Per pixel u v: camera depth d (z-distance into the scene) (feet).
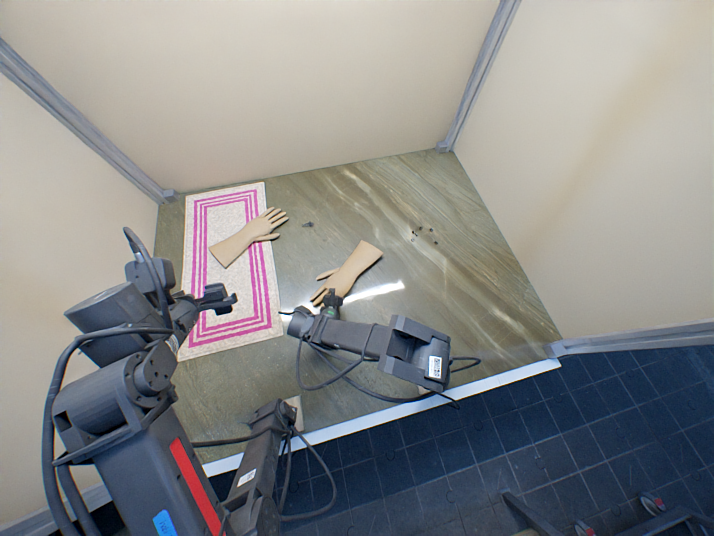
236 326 2.477
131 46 1.840
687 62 1.305
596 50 1.681
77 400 0.684
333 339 1.494
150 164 2.725
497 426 4.114
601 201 1.868
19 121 1.743
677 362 4.582
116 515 3.087
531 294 2.684
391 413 2.199
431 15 2.147
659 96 1.438
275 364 2.346
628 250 1.768
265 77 2.256
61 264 1.815
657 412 4.229
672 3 1.306
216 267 2.746
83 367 1.804
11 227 1.565
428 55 2.441
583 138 1.890
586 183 1.943
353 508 3.648
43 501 1.413
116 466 0.699
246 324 2.487
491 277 2.762
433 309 2.596
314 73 2.330
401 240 2.946
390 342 1.139
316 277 2.729
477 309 2.604
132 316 0.871
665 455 3.968
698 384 4.425
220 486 3.726
